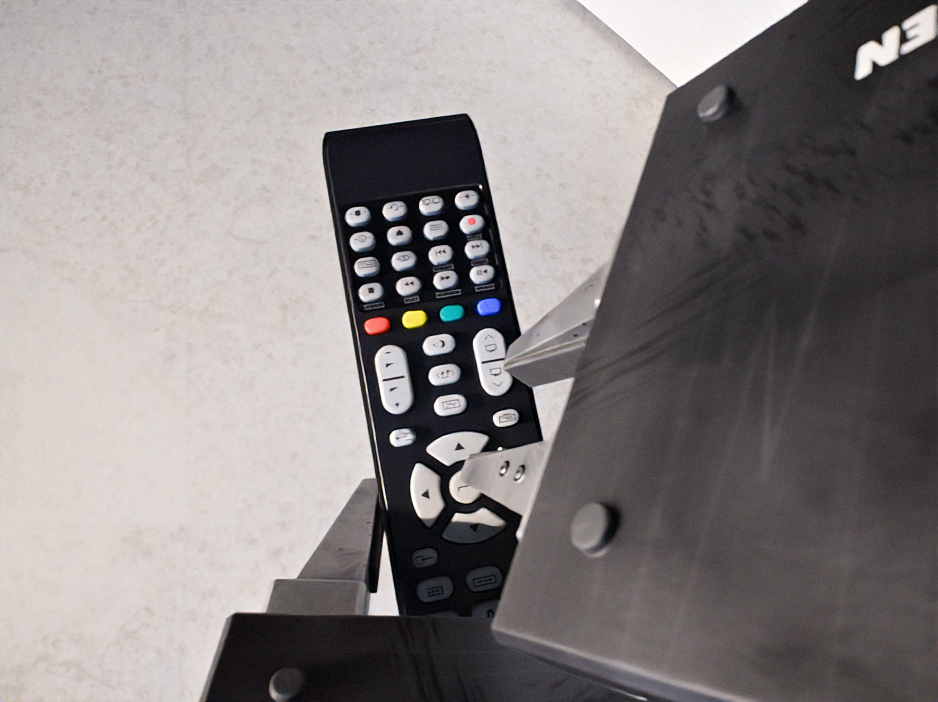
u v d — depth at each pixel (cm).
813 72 9.0
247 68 31.2
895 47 7.8
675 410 7.8
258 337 26.7
